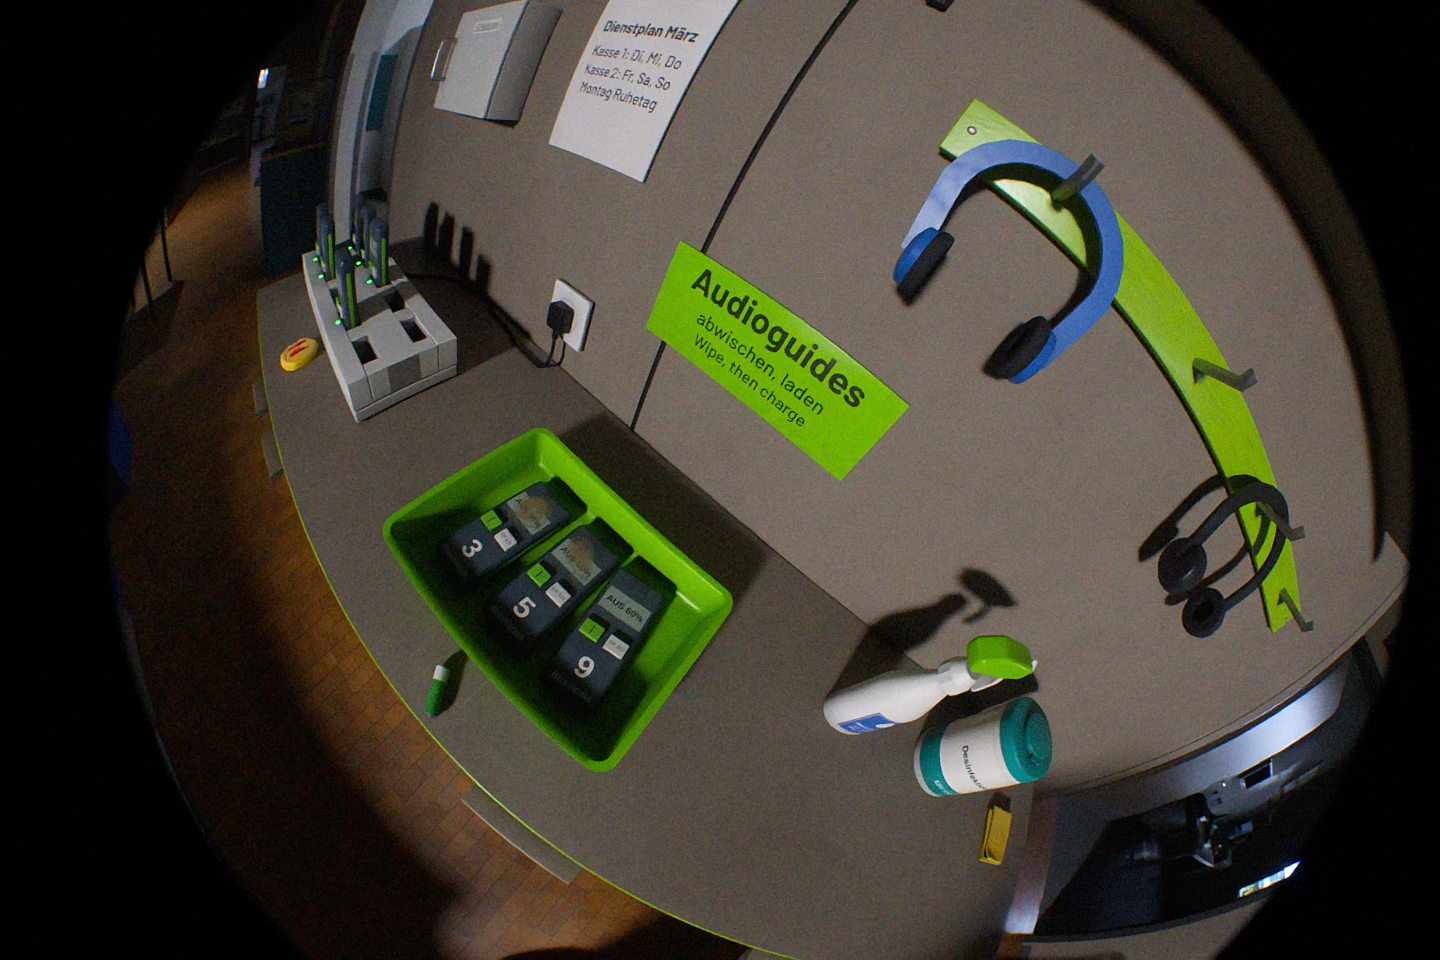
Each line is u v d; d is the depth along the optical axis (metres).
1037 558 0.366
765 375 0.410
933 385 0.339
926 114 0.210
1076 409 0.279
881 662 0.503
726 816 0.294
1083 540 0.328
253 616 0.458
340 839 0.307
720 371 0.432
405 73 1.061
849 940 0.224
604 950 0.495
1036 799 0.601
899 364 0.345
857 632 0.519
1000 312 0.276
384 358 0.322
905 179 0.253
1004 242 0.244
